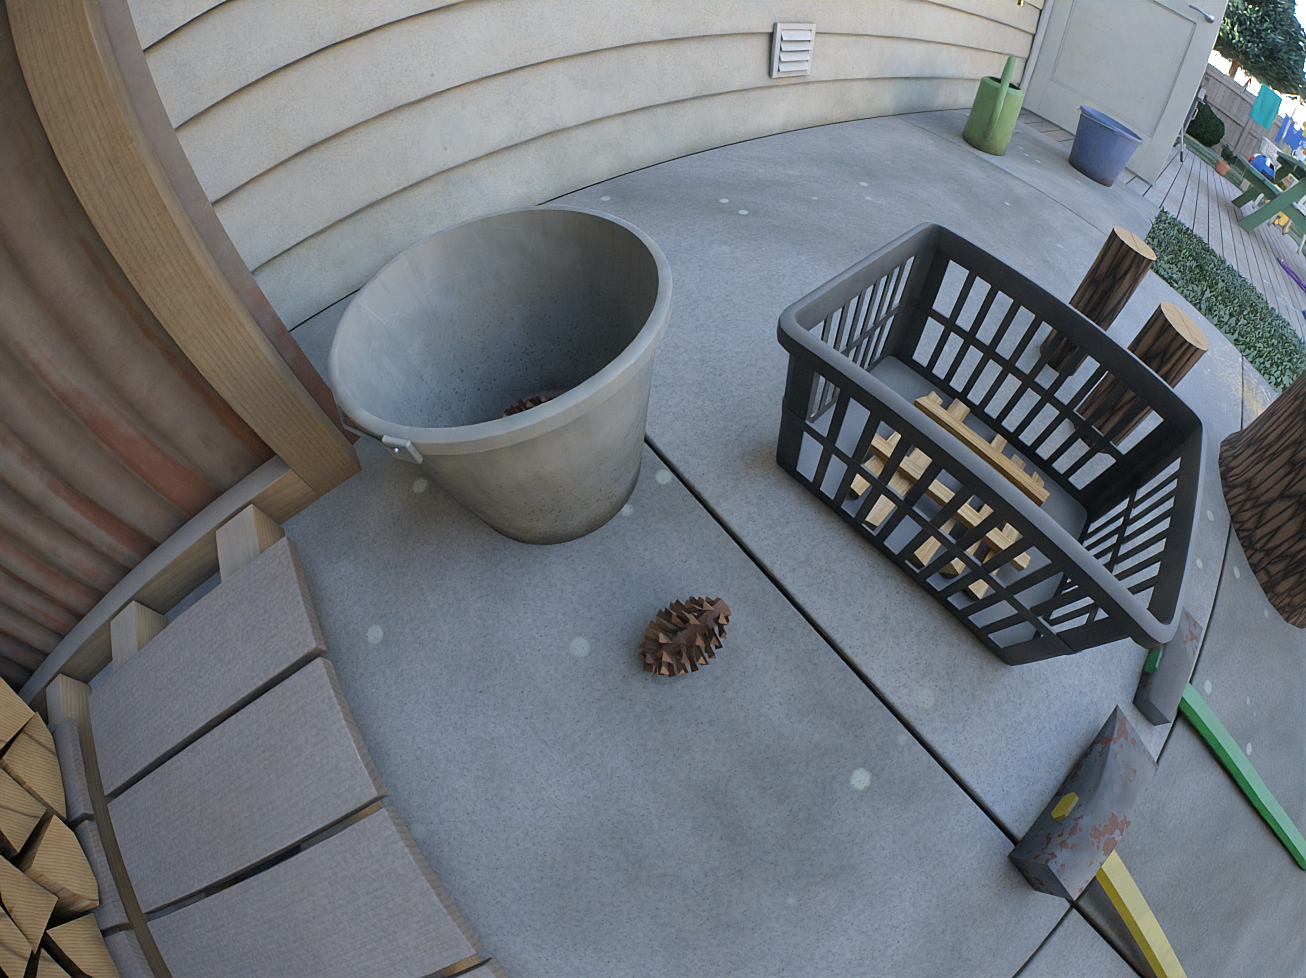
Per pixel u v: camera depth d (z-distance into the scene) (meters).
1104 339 0.407
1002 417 0.572
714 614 0.435
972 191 1.044
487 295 0.487
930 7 1.067
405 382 0.435
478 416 0.565
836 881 0.327
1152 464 0.413
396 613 0.464
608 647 0.455
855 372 0.358
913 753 0.390
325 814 0.273
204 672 0.322
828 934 0.297
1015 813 0.343
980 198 1.024
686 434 0.594
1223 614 0.425
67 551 0.296
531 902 0.315
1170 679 0.365
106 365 0.264
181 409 0.370
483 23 0.581
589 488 0.425
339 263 0.730
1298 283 1.344
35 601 0.260
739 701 0.426
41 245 0.148
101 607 0.350
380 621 0.457
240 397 0.380
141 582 0.381
